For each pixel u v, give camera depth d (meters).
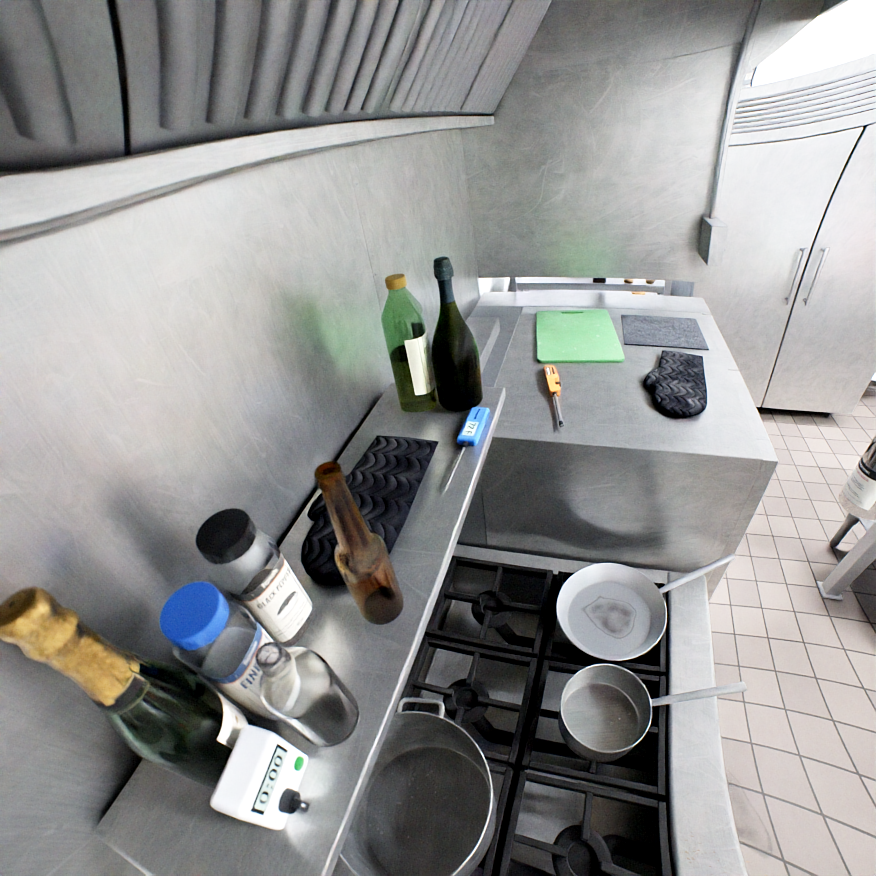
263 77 0.349
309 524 0.707
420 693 1.152
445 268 0.728
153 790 0.401
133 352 0.431
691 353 1.198
